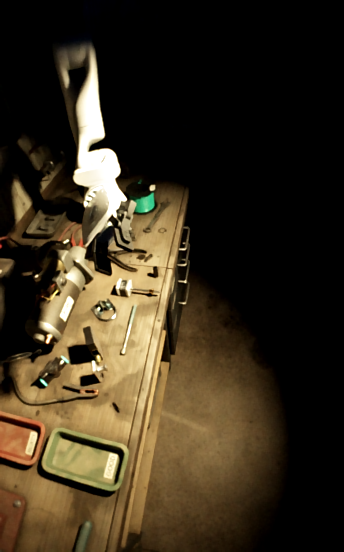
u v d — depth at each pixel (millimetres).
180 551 1058
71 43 563
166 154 1504
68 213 1271
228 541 1083
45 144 1238
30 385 745
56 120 1289
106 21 1851
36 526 502
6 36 811
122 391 742
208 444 1421
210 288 2136
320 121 3633
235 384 1649
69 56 580
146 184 1233
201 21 5389
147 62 2694
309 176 3225
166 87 2439
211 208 2782
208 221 2650
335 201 2885
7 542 460
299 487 1235
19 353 811
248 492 1241
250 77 6879
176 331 1607
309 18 8712
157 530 1128
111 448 633
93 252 502
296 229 2569
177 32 4670
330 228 2581
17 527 487
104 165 528
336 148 3689
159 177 1437
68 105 712
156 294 959
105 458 620
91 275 906
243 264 2288
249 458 1360
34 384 747
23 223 1184
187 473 1321
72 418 688
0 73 844
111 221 484
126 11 2159
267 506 1186
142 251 1078
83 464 608
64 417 689
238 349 1804
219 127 4215
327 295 2063
